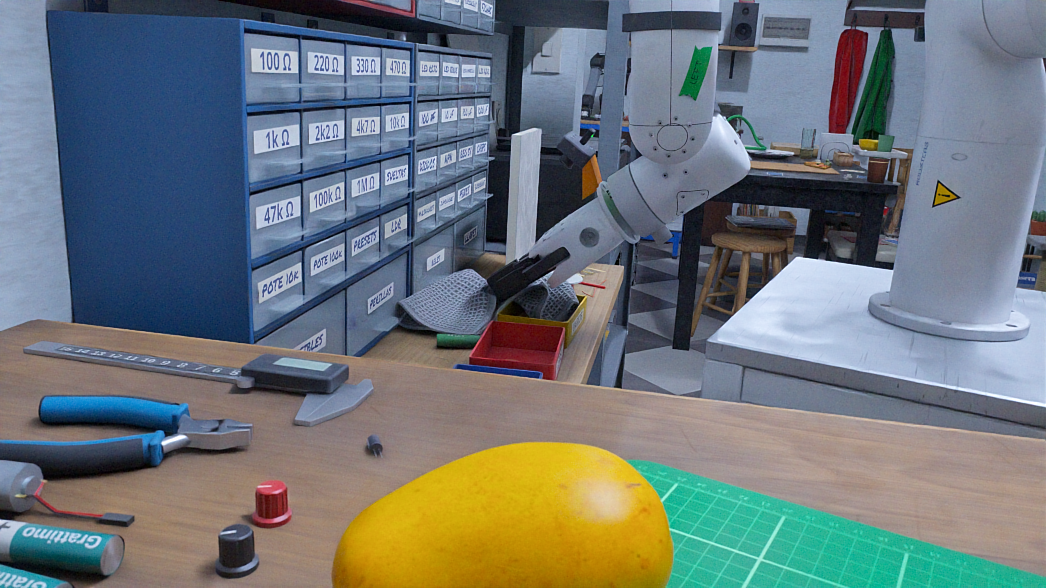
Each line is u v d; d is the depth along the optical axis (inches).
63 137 23.58
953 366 23.35
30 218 23.02
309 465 15.52
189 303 24.07
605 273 48.97
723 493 14.99
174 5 28.39
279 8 33.67
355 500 14.37
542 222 54.81
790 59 219.67
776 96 222.55
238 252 23.36
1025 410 21.04
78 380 18.92
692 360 130.61
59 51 22.96
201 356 20.84
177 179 23.19
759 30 219.46
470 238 48.50
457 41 59.21
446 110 41.13
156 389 18.65
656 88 28.11
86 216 24.05
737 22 207.12
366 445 16.46
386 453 16.17
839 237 140.04
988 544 14.05
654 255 207.00
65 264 24.52
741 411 19.19
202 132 22.70
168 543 12.81
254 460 15.60
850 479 16.13
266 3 31.04
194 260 23.70
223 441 15.72
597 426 17.94
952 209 25.84
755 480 15.88
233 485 14.65
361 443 16.54
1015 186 25.26
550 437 17.27
